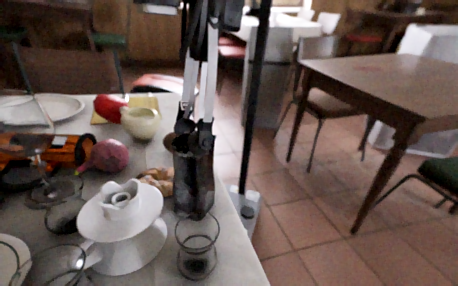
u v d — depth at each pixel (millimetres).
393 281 1214
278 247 1291
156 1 285
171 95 957
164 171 533
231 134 2223
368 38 3922
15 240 401
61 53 1102
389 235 1422
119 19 3265
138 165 588
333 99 1824
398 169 1942
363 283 1187
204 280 376
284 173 1798
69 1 2543
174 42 3588
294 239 1338
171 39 3556
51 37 3172
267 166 1855
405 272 1257
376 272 1238
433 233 1466
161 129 736
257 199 1337
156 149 647
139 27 3369
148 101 890
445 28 1917
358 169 1906
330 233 1393
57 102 812
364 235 1404
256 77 997
